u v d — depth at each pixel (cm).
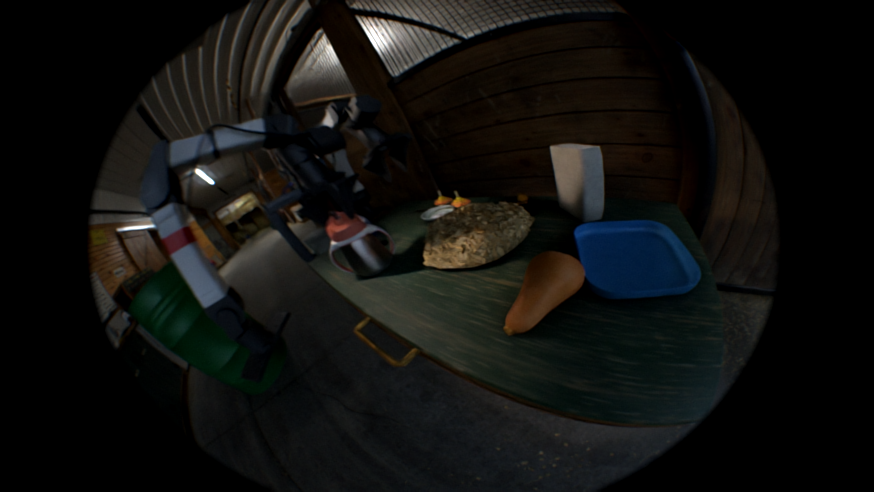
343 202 32.6
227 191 701.3
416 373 61.5
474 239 30.1
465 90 56.2
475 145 73.8
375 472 19.7
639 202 29.5
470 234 31.7
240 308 21.6
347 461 23.7
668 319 10.5
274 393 55.6
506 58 37.9
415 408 47.1
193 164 14.8
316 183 30.4
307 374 68.0
